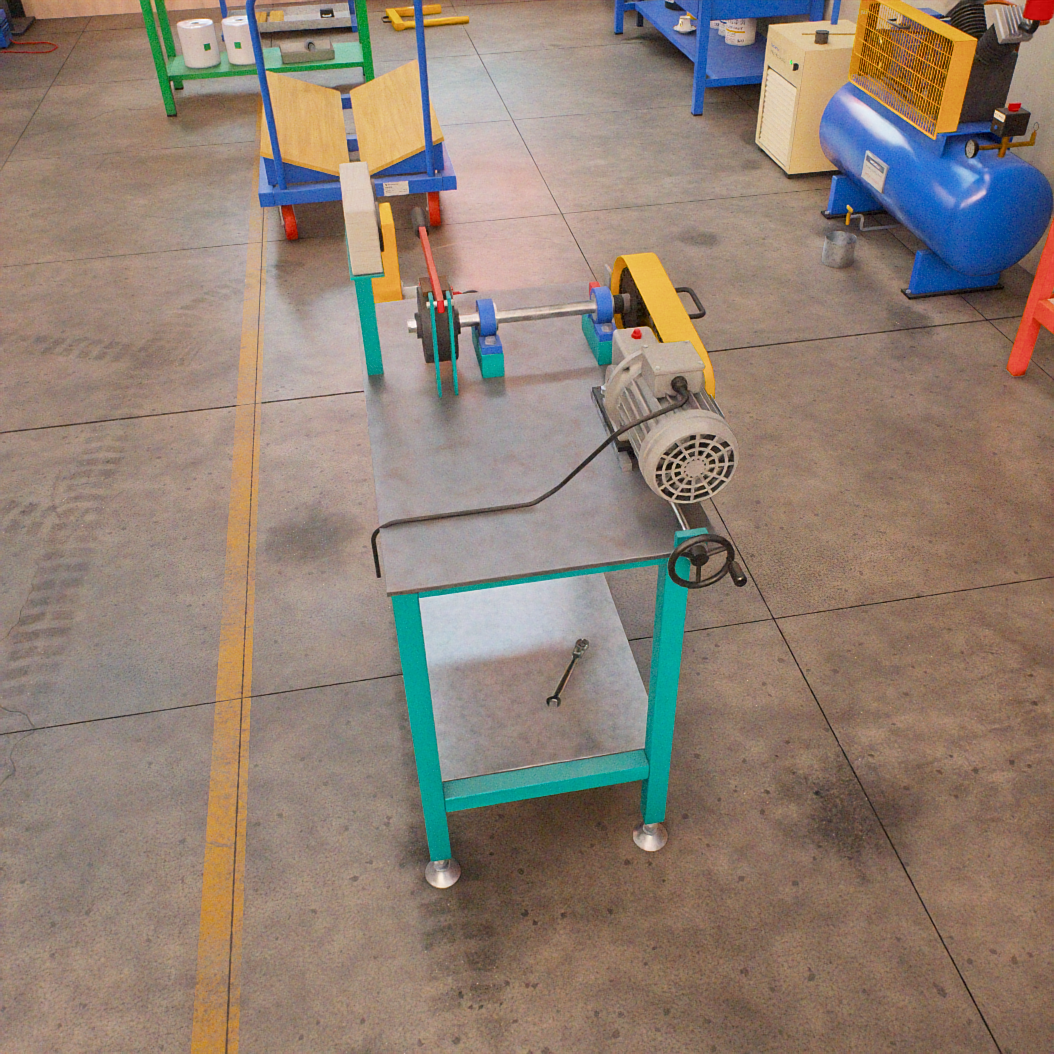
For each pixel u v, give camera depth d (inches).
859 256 161.47
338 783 85.98
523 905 77.04
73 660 97.60
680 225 172.10
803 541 108.68
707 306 149.74
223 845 81.59
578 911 76.57
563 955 73.95
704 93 226.40
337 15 280.02
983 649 96.14
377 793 85.12
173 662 97.12
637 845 80.79
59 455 123.97
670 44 257.28
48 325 149.63
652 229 171.09
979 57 136.81
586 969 73.11
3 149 208.25
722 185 185.23
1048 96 146.46
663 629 65.44
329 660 96.88
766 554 107.20
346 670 95.84
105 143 209.70
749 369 135.88
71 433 127.61
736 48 227.81
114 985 72.95
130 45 267.66
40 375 138.67
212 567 107.52
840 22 185.67
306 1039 69.75
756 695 92.41
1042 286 124.74
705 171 190.65
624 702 78.76
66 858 81.00
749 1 203.94
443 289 71.96
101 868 80.25
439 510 63.21
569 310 75.51
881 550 107.30
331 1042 69.55
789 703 91.61
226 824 83.09
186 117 221.39
